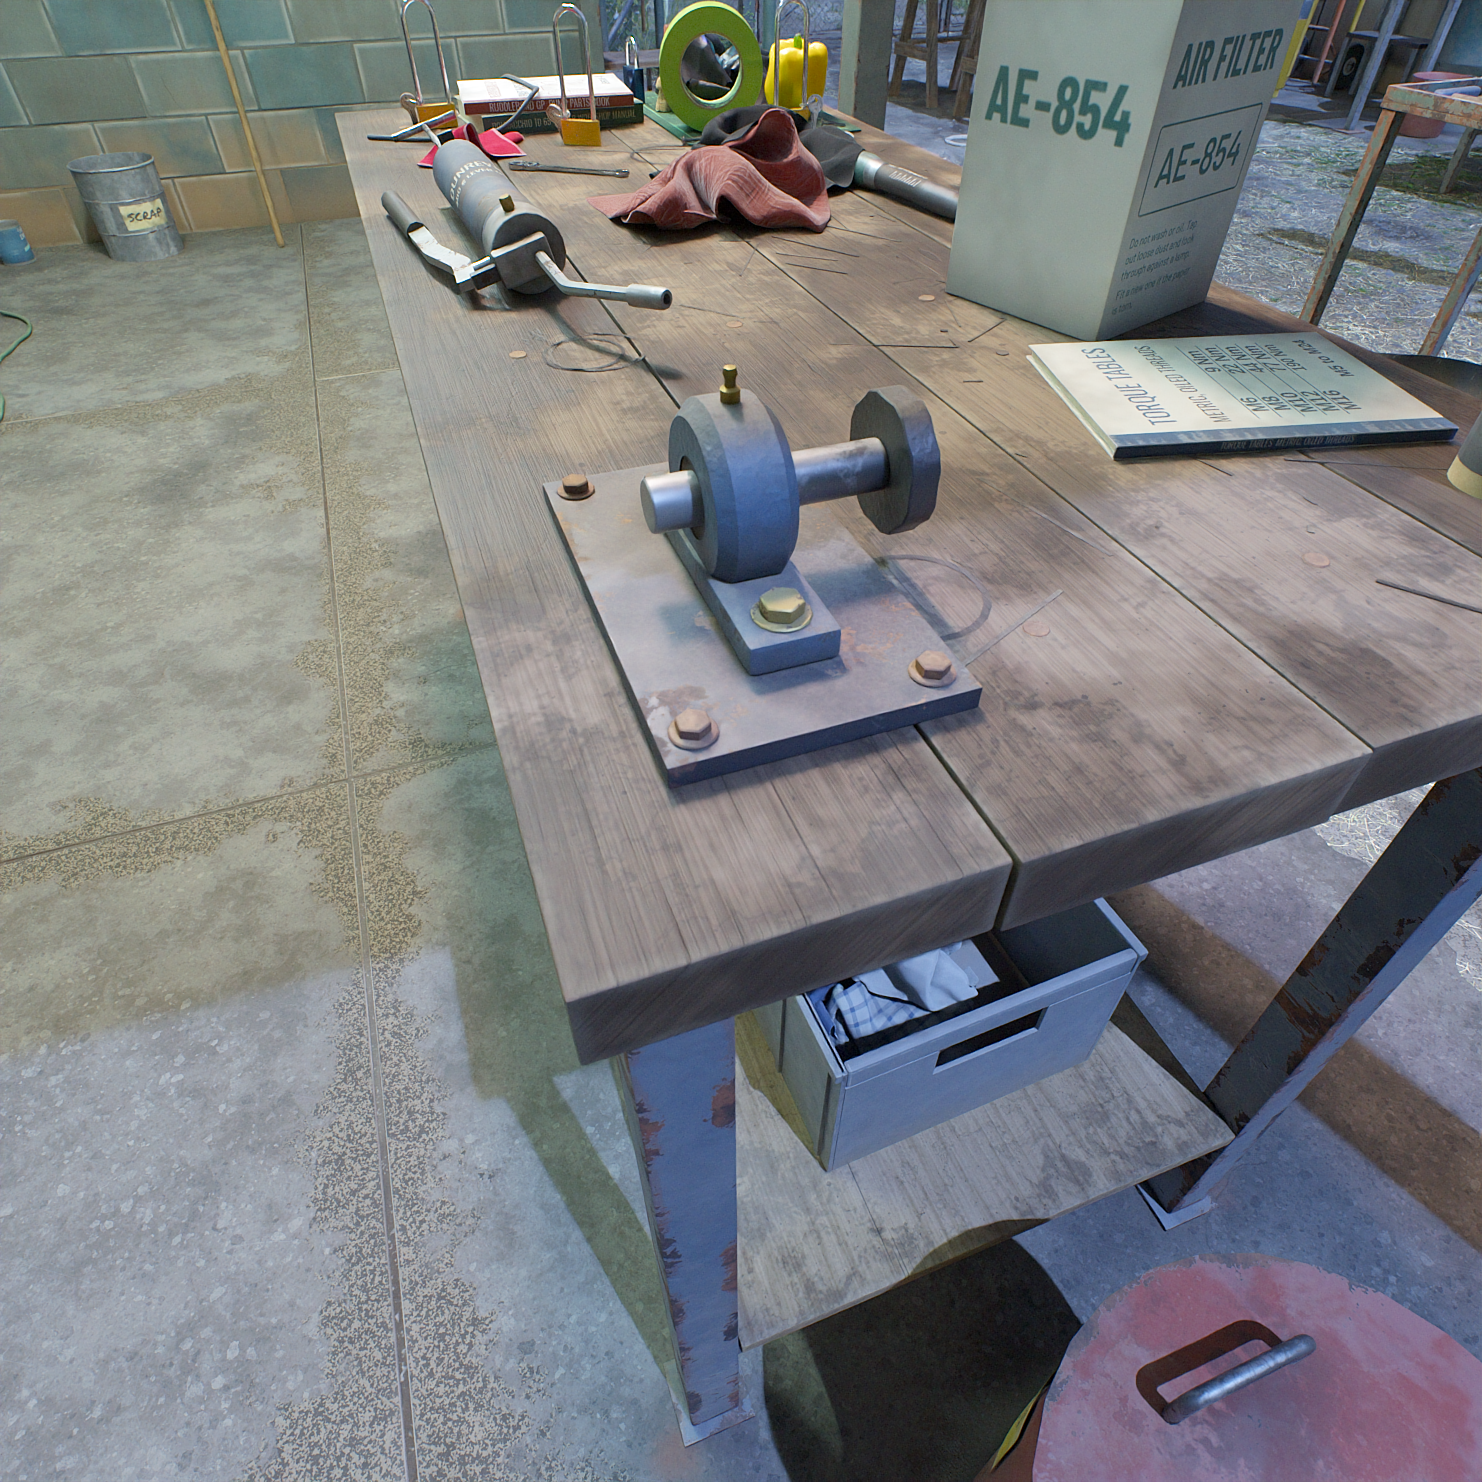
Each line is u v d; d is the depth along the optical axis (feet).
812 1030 2.529
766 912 1.062
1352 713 1.303
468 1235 3.433
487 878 4.629
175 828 4.874
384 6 11.753
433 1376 3.116
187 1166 3.617
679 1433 3.001
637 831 1.150
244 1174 3.595
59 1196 3.538
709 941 1.034
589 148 3.806
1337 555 1.595
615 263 2.738
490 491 1.765
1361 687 1.344
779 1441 2.985
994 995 3.319
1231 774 1.216
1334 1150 3.648
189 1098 3.815
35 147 11.489
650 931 1.044
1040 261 2.287
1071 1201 2.827
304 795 5.042
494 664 1.388
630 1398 3.070
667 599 1.438
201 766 5.204
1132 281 2.224
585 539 1.564
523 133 3.989
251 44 11.561
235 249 12.019
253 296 10.738
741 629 1.293
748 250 2.824
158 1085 3.856
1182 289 2.386
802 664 1.315
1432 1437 1.803
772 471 1.268
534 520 1.687
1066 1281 3.317
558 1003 4.125
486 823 4.892
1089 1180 2.872
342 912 4.483
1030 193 2.230
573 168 3.504
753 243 2.878
